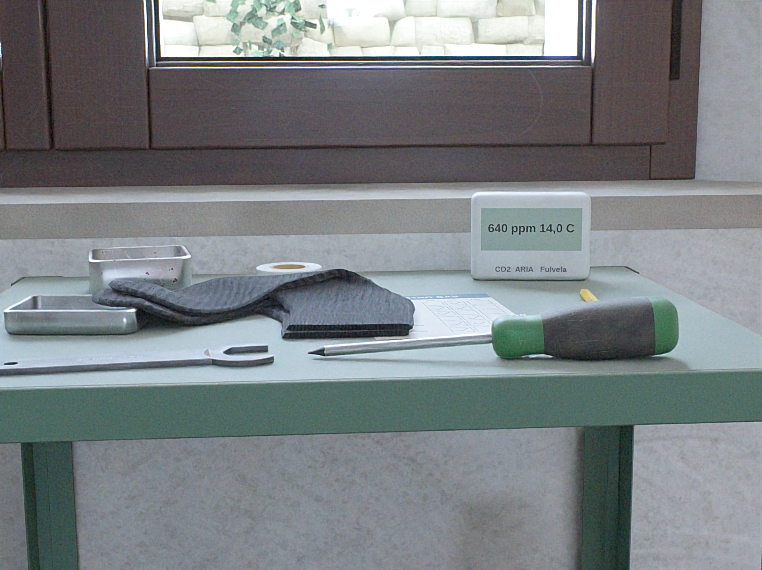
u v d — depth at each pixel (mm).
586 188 1068
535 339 625
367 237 972
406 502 1014
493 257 900
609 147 1160
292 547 1013
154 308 709
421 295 838
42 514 974
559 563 1036
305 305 755
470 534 1024
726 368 609
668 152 1166
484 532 1025
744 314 1010
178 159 1127
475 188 1076
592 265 992
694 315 757
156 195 1018
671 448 1027
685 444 1028
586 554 1021
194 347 668
